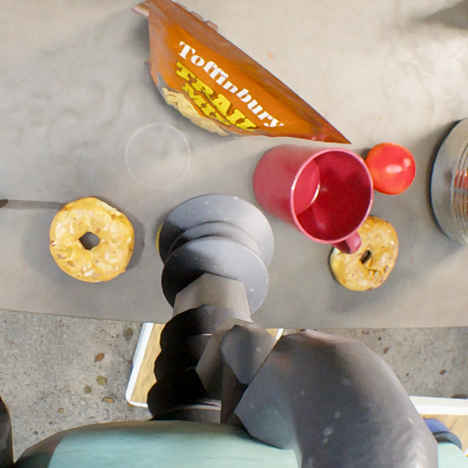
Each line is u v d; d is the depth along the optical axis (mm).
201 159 374
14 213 389
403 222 388
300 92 356
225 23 341
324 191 364
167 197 384
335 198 341
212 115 266
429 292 410
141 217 389
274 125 227
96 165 377
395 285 407
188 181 380
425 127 361
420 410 433
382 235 363
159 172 378
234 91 223
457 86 347
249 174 377
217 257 63
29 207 387
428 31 334
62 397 1553
